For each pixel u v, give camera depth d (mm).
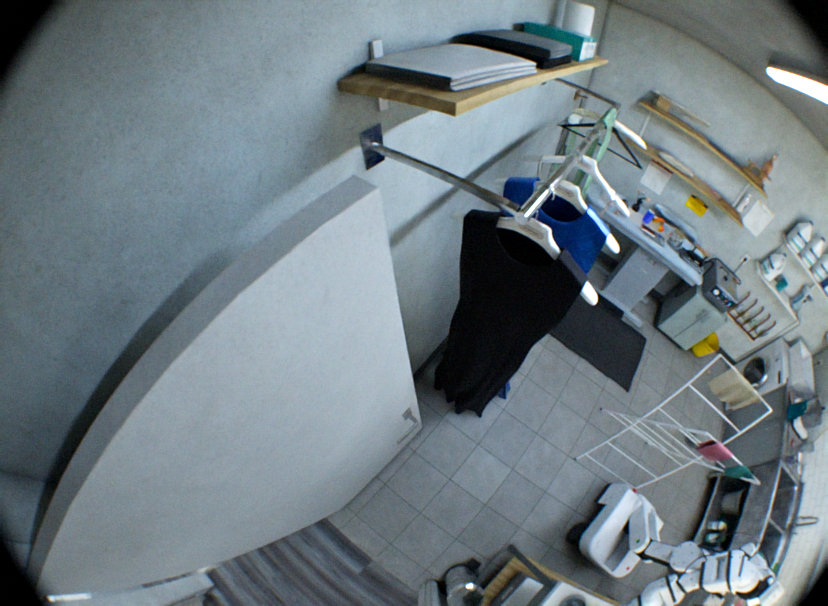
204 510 303
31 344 140
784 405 923
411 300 1272
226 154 334
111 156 181
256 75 284
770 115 576
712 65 725
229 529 418
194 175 309
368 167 600
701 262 1524
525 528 1580
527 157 847
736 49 344
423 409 2074
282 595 1273
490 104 814
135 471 162
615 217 1838
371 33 365
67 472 99
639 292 2166
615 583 1198
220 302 195
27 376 133
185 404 197
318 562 1464
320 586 1356
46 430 168
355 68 402
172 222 317
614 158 1902
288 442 416
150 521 198
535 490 1722
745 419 1383
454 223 1164
